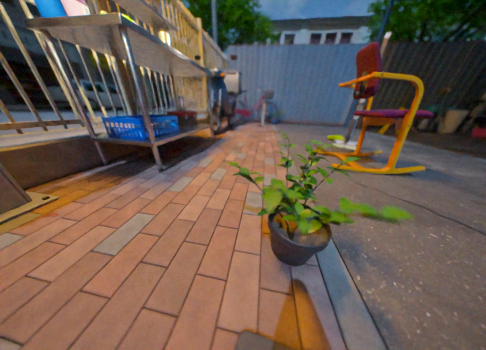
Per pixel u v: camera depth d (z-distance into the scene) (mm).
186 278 432
